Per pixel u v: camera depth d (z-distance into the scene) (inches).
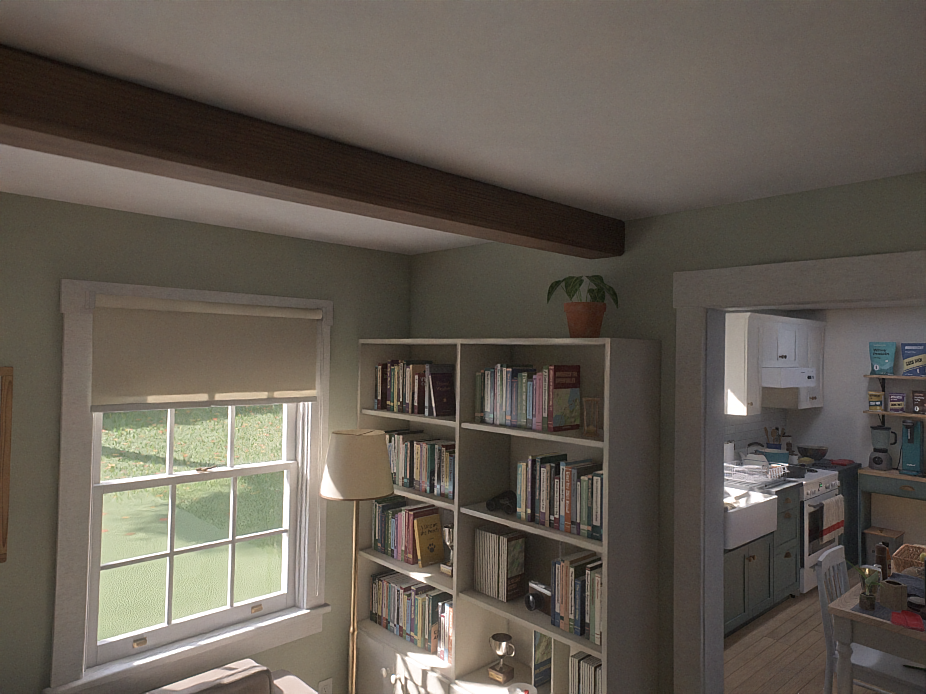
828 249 70.04
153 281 91.09
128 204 84.52
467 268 111.23
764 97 46.33
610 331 89.77
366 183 58.63
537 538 98.23
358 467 96.19
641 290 86.34
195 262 95.02
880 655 121.91
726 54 39.86
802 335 227.34
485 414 94.79
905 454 217.35
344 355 112.66
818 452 232.26
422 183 63.18
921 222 64.22
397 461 109.84
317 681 109.60
